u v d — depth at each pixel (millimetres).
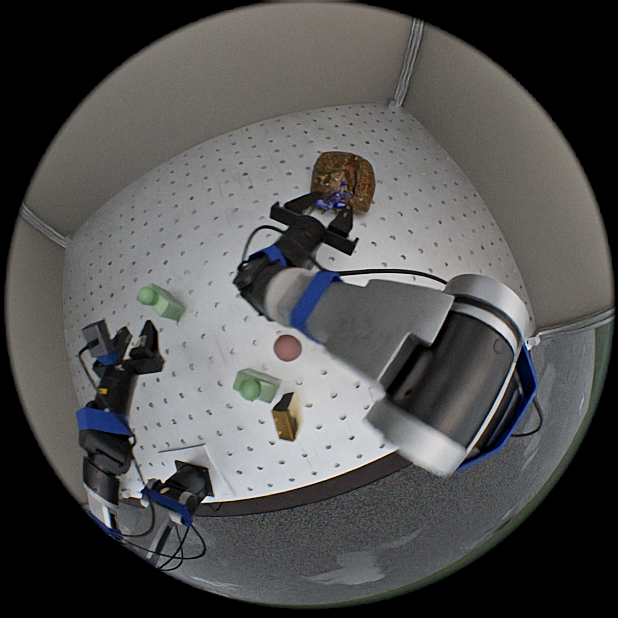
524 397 107
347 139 580
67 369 435
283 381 462
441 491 1032
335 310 157
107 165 425
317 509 1037
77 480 181
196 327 481
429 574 646
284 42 300
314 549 948
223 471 421
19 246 169
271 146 573
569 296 311
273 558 912
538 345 1205
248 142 578
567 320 330
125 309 487
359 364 115
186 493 293
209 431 439
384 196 541
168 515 222
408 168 562
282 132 586
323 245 514
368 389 459
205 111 471
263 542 959
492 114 303
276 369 467
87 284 501
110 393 207
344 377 464
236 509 1029
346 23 221
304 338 478
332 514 1027
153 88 280
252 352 473
